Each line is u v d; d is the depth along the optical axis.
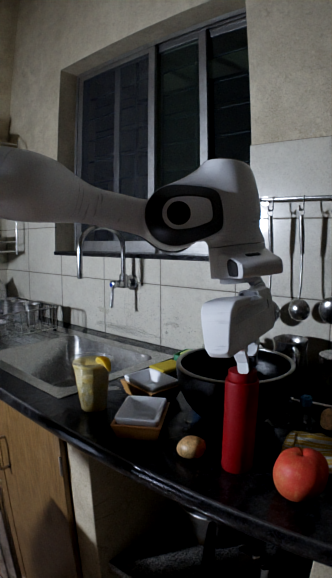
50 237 1.762
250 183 0.538
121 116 1.583
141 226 0.639
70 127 1.755
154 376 0.947
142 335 1.416
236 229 0.534
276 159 1.035
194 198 0.514
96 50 1.502
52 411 0.807
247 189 0.534
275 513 0.472
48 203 0.530
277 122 1.032
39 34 1.791
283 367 0.812
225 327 0.489
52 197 0.531
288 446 0.643
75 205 0.589
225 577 0.752
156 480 0.574
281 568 0.766
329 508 0.469
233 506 0.494
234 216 0.531
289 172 1.014
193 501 0.526
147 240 0.653
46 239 1.785
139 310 1.417
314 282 0.993
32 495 0.919
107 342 1.390
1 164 0.498
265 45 1.026
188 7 1.186
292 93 0.993
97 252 1.537
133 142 1.548
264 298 0.611
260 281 0.638
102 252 1.525
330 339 0.972
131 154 1.560
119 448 0.662
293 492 0.472
